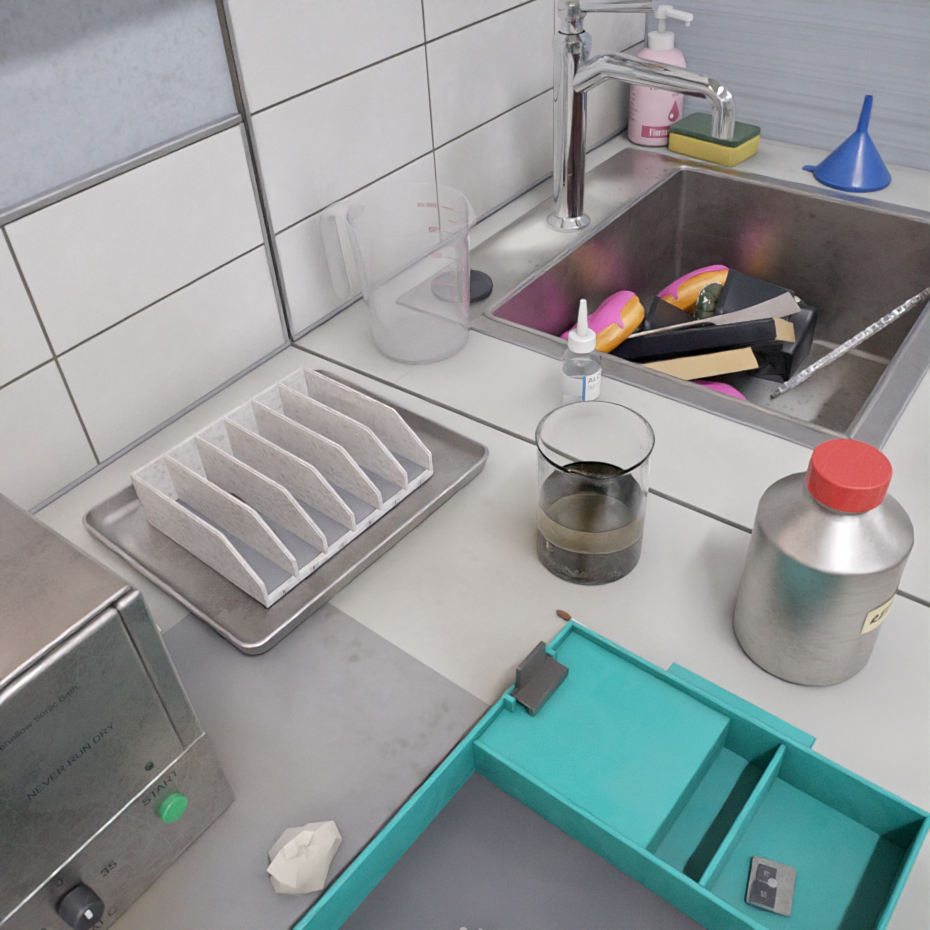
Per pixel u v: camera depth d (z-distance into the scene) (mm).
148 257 645
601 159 1090
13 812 333
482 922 403
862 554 435
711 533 591
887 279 973
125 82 590
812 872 413
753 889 404
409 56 790
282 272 760
